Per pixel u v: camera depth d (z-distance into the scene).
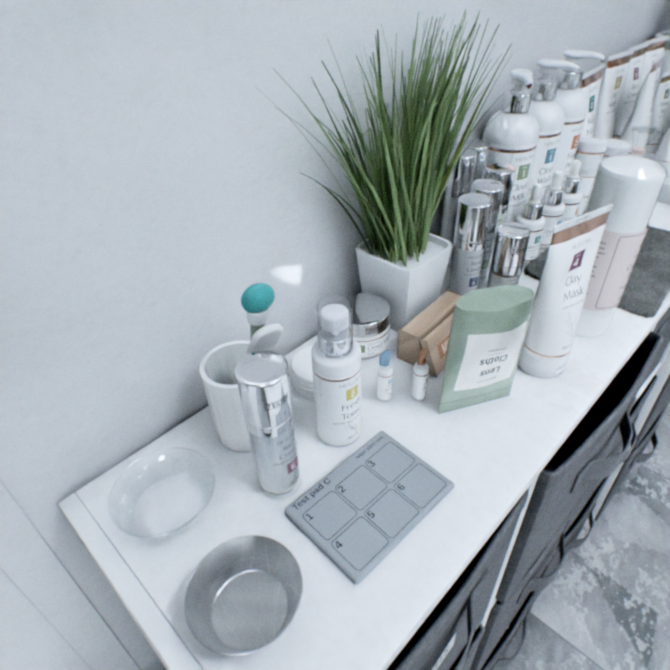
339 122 0.497
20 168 0.318
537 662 1.107
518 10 0.637
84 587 0.514
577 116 0.725
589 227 0.456
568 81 0.712
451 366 0.459
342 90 0.482
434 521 0.414
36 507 0.432
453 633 0.466
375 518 0.409
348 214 0.522
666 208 0.839
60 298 0.371
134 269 0.404
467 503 0.426
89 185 0.352
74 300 0.379
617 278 0.535
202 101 0.386
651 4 0.938
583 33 0.791
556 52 0.754
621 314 0.621
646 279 0.659
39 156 0.322
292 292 0.553
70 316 0.382
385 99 0.530
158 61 0.350
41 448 0.412
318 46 0.441
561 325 0.495
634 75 0.890
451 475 0.448
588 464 0.545
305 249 0.539
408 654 0.360
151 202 0.390
